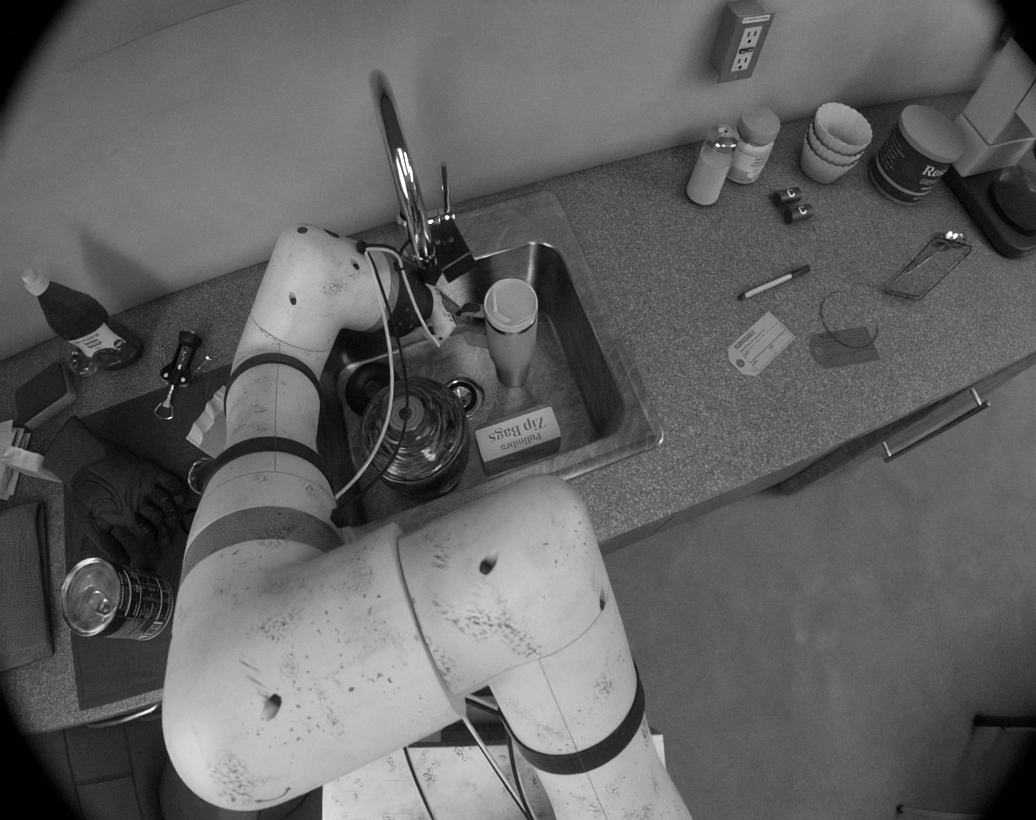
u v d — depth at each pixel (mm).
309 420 537
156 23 265
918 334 847
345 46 623
